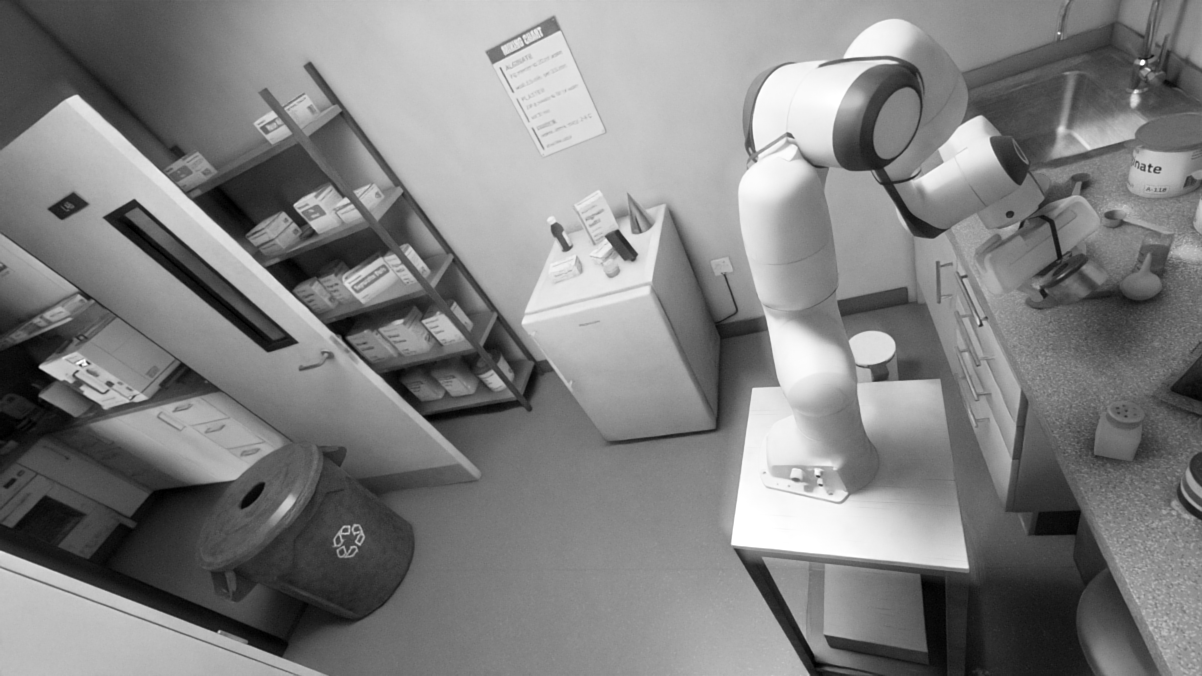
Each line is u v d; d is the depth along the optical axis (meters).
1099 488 0.794
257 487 2.389
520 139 2.083
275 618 2.658
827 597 1.434
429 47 1.884
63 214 1.756
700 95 1.848
